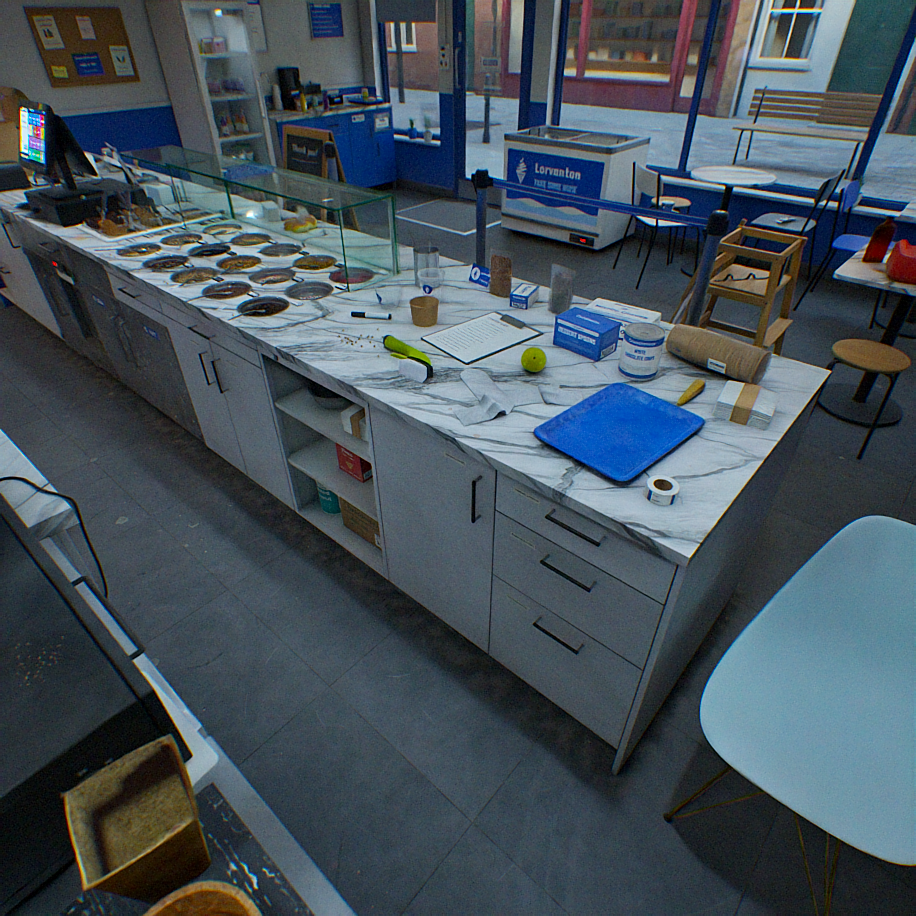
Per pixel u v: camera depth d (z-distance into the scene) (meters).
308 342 1.782
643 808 1.574
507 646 1.709
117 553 2.326
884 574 1.326
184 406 2.642
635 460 1.303
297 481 2.262
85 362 3.605
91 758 0.664
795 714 1.362
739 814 1.562
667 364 1.663
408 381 1.591
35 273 3.291
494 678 1.883
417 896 1.419
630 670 1.378
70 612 0.780
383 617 2.075
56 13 4.594
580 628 1.433
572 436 1.378
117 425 3.051
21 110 2.699
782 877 1.448
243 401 2.168
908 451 2.848
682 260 5.053
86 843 0.611
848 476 2.697
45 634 0.752
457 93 6.110
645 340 1.518
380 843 1.510
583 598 1.371
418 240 5.523
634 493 1.218
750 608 2.101
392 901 1.411
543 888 1.431
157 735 0.727
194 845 0.650
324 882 0.695
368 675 1.893
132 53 5.072
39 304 3.564
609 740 1.579
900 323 2.862
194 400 2.517
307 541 2.375
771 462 1.443
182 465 2.779
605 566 1.269
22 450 2.878
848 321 4.046
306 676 1.891
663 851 1.493
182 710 0.867
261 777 1.642
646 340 1.518
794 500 2.565
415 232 5.725
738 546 1.645
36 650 0.733
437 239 5.545
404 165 7.036
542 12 5.163
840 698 1.391
